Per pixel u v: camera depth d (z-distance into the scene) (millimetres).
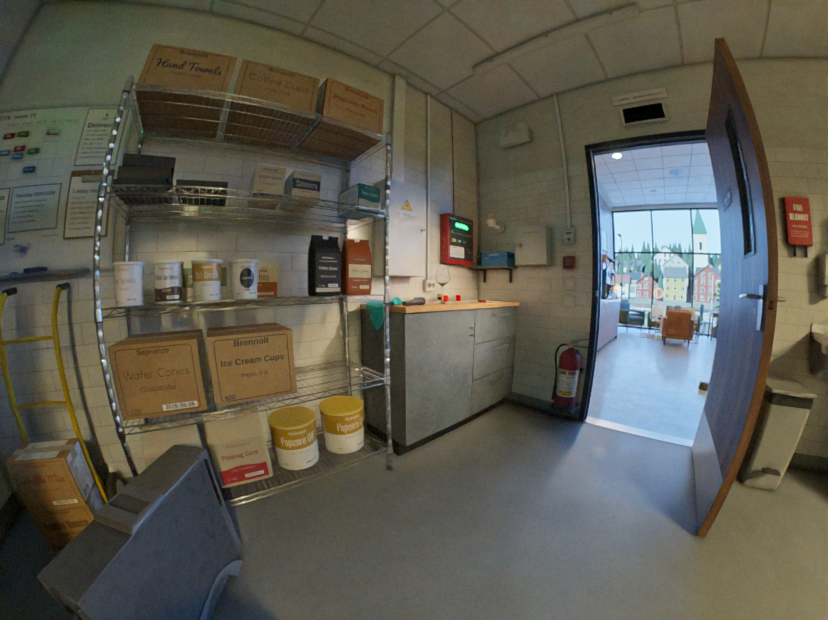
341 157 1399
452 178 2181
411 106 1804
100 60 448
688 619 331
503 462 1468
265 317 1335
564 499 1093
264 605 543
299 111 909
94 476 601
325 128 1075
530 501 1116
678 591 446
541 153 1914
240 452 954
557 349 1890
